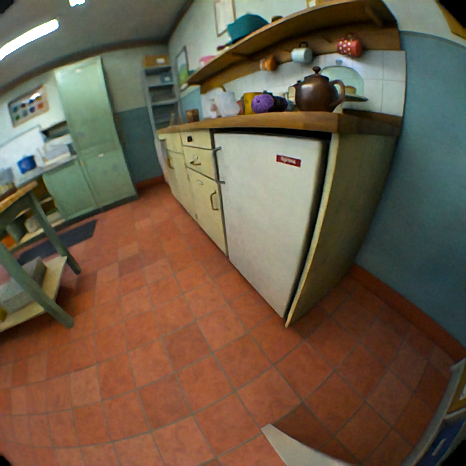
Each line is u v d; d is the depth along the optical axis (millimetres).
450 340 387
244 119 459
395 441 218
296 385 565
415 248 568
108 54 1524
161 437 419
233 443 405
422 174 454
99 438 359
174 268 1217
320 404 479
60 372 578
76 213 1979
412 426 229
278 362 661
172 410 518
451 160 320
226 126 551
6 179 1297
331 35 448
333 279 806
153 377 635
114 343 766
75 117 1444
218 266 1196
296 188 426
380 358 553
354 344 649
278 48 709
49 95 1382
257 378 617
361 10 223
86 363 653
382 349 583
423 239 523
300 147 362
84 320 874
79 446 291
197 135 819
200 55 1358
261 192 564
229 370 657
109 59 1578
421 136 397
